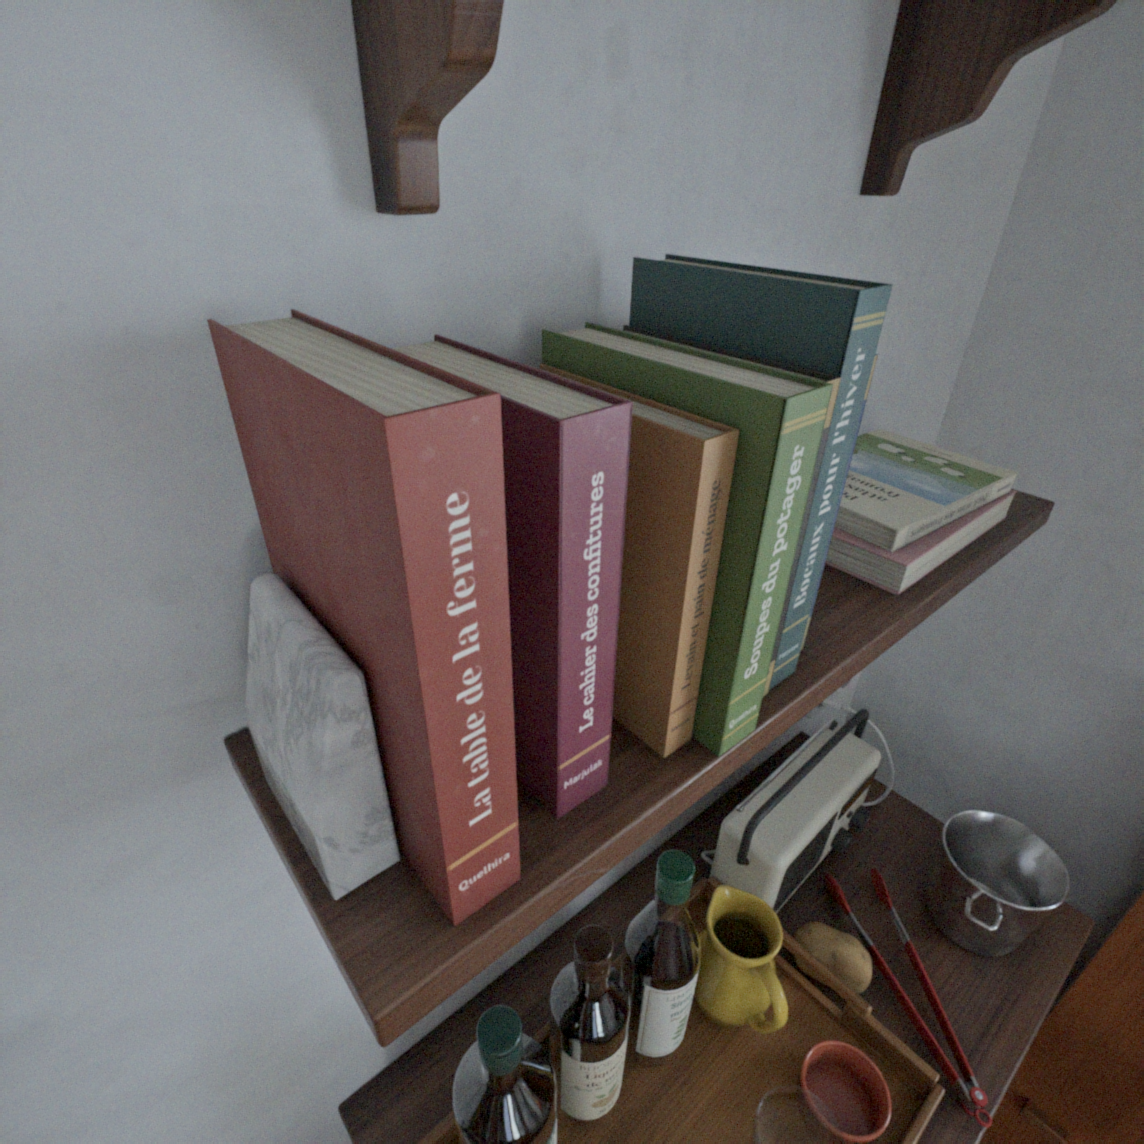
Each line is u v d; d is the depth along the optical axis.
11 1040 0.406
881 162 0.581
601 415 0.255
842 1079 0.691
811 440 0.313
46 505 0.303
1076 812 1.003
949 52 0.518
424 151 0.318
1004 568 0.966
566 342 0.383
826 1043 0.686
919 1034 0.733
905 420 0.880
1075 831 1.014
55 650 0.331
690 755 0.403
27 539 0.304
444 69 0.266
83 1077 0.454
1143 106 0.701
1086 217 0.767
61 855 0.378
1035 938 0.833
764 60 0.467
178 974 0.470
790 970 0.780
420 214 0.335
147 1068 0.489
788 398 0.286
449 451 0.198
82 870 0.390
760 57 0.464
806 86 0.505
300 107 0.303
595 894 0.872
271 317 0.332
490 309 0.410
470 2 0.250
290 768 0.311
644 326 0.429
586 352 0.372
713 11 0.423
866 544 0.567
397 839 0.343
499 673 0.256
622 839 0.359
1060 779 1.005
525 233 0.403
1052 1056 1.014
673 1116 0.668
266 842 0.472
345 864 0.314
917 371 0.841
